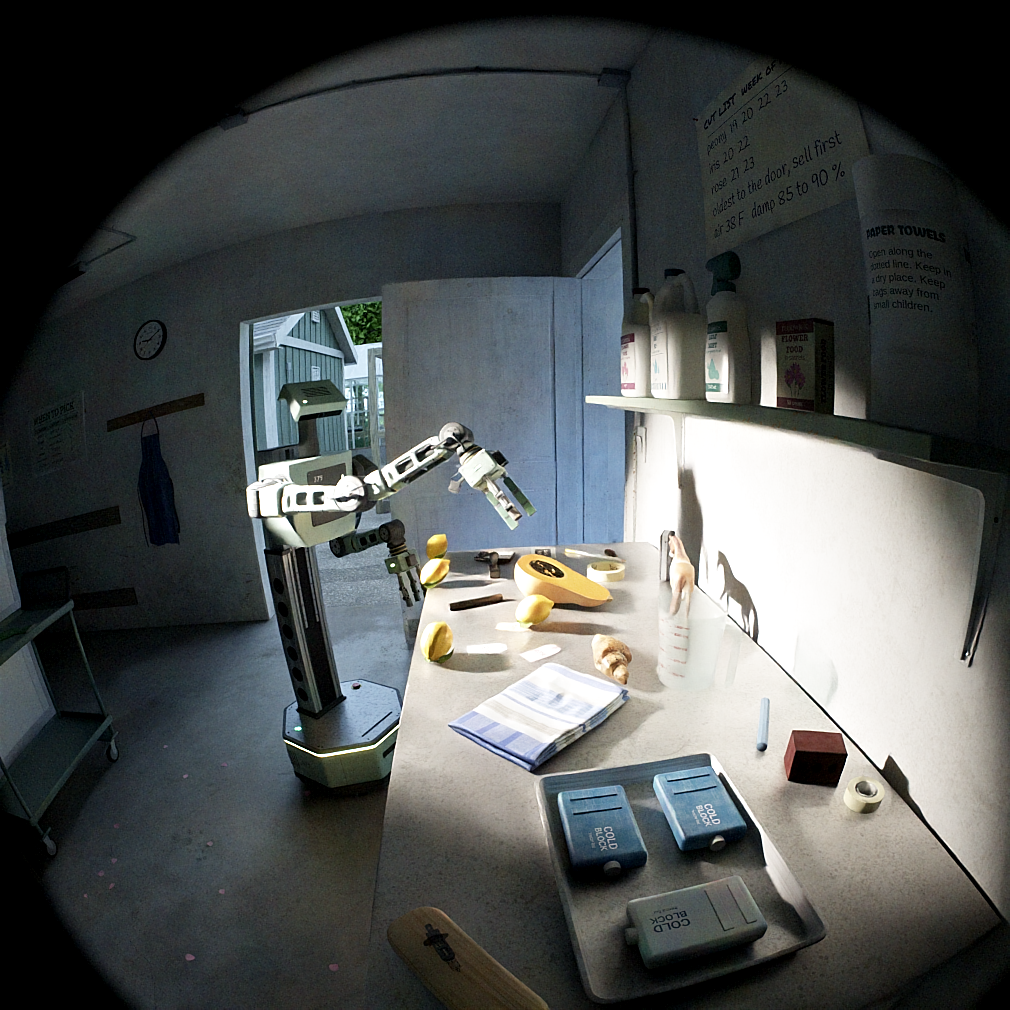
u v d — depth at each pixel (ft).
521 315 8.200
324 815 5.707
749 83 1.911
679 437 4.424
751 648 3.292
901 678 1.986
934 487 1.694
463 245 8.926
